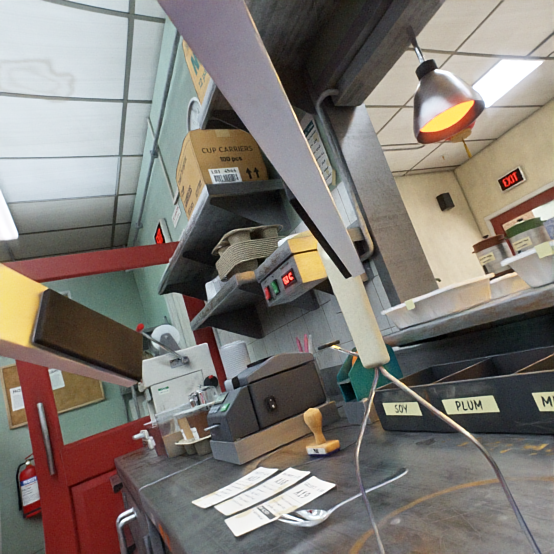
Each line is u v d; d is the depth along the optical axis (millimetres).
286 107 62
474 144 5333
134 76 2470
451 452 503
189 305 2579
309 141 1292
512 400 484
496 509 341
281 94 60
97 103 2582
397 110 3848
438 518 356
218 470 862
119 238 4564
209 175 1399
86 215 3856
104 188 3514
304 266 1029
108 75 2408
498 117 4771
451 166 5845
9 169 2925
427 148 4945
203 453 1127
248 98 59
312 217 81
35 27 2046
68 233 4086
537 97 4616
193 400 1730
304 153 69
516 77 3986
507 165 5359
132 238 4417
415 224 5362
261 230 1428
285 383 944
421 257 1175
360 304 274
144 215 3660
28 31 2056
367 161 1206
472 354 915
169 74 2174
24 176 3044
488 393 510
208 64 55
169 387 1878
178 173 1639
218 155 1436
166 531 617
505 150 5345
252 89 58
